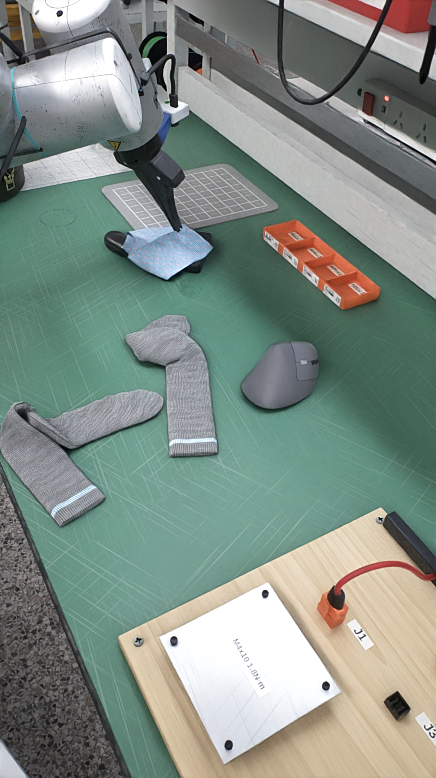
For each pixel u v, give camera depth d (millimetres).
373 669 609
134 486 766
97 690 595
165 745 565
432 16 401
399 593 668
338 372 935
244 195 1306
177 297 1044
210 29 1543
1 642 1404
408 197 1155
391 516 714
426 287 1057
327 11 705
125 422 828
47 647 1402
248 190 1323
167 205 1006
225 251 1153
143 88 811
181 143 1475
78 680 1356
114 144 856
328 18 707
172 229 1159
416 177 996
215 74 1591
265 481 783
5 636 1414
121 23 742
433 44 413
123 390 882
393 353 974
